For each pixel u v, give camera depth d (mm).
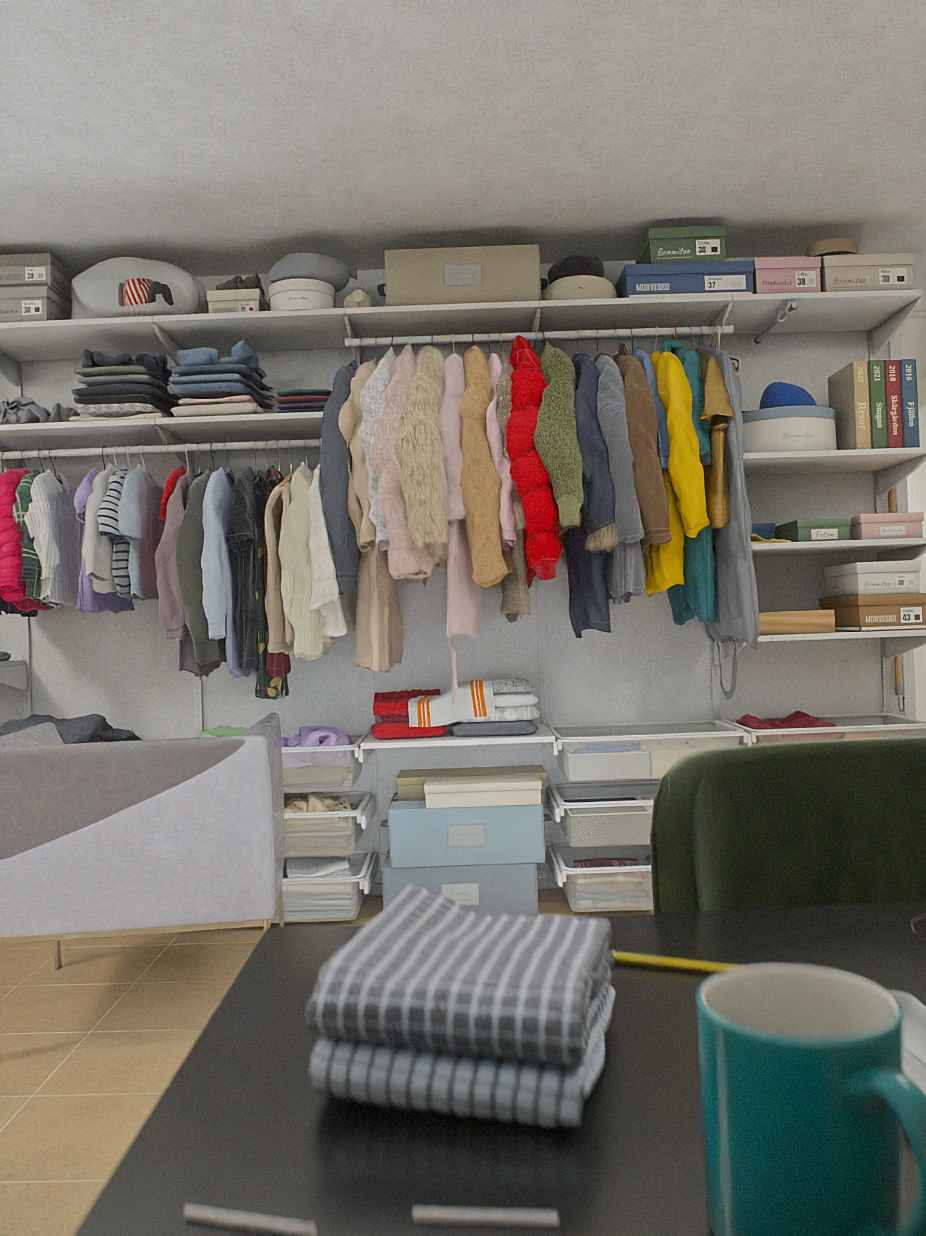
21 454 3252
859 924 783
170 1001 2592
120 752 2266
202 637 2965
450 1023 490
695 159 2778
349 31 2114
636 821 3186
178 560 2967
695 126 2587
